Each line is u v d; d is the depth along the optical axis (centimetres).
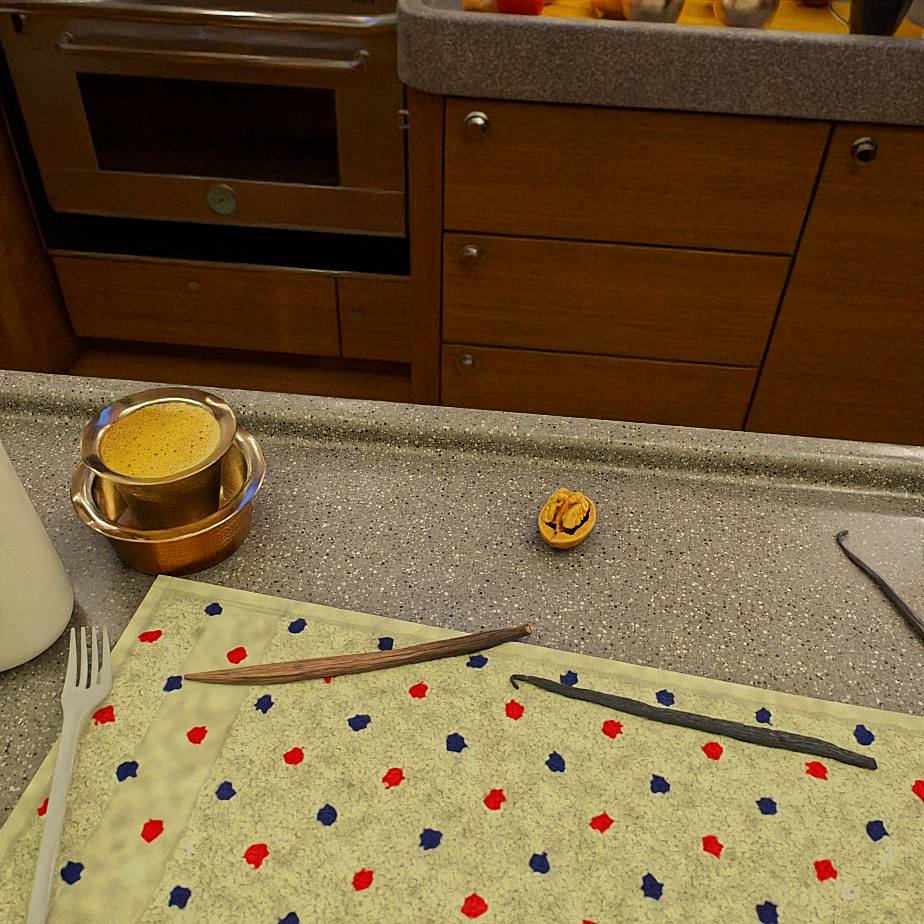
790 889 38.0
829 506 55.8
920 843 39.6
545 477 57.0
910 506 56.0
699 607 49.6
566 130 126.6
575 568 51.5
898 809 40.8
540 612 49.0
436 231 138.7
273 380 215.8
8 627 42.8
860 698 45.5
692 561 52.1
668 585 50.7
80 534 52.4
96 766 41.2
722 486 56.9
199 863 38.1
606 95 121.5
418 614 48.7
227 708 43.7
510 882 37.9
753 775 41.8
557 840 39.3
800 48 115.3
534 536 53.2
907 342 143.3
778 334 144.6
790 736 42.8
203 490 48.7
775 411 154.6
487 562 51.6
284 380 215.9
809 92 118.7
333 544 52.3
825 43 114.7
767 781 41.6
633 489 56.4
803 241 133.9
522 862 38.5
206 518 47.6
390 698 44.3
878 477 56.3
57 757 40.2
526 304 145.6
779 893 37.8
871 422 154.1
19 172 188.8
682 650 47.4
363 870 38.1
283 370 218.9
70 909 36.6
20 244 191.5
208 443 48.5
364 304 200.7
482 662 46.0
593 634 48.0
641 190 131.2
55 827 38.3
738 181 128.9
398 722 43.3
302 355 217.8
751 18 119.9
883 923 37.1
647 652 47.3
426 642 46.9
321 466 57.2
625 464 57.5
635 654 47.2
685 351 148.4
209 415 50.2
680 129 124.9
